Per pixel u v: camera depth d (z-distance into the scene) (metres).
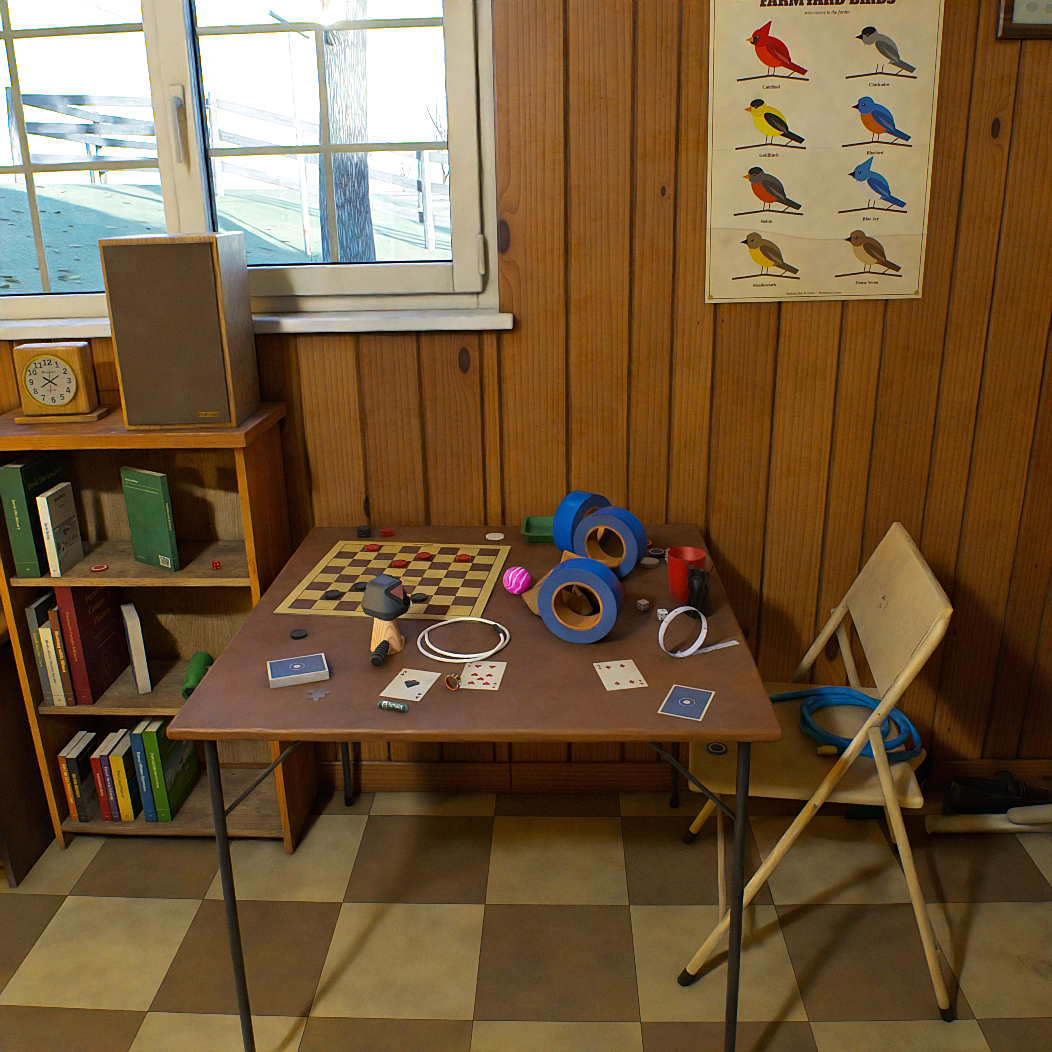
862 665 2.223
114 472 2.112
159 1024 1.689
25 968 1.815
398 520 2.140
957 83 1.805
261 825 2.140
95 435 1.792
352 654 1.516
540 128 1.859
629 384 2.029
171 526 1.945
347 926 1.927
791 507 2.100
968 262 1.915
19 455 1.994
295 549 2.171
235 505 2.129
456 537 2.030
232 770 2.352
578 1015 1.703
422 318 1.957
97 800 2.194
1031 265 1.913
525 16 1.793
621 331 1.986
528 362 2.013
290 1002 1.739
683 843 2.161
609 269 1.945
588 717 1.320
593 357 2.006
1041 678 2.221
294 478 2.115
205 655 2.168
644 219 1.911
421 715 1.333
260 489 1.938
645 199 1.898
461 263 2.008
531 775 2.337
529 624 1.611
